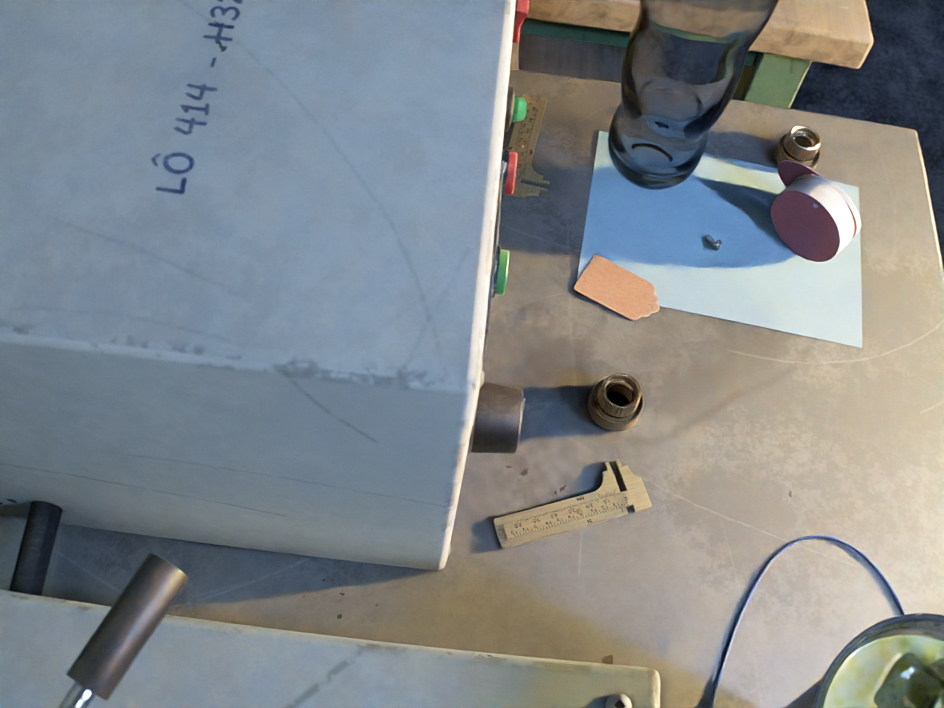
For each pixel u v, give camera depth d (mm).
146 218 359
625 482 551
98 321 339
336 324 345
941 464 575
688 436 571
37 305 340
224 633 443
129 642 357
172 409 373
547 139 663
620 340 596
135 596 362
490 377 578
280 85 393
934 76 1865
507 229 626
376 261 358
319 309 348
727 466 564
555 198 640
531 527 535
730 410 581
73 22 402
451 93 398
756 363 597
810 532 549
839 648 520
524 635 512
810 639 521
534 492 548
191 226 359
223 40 402
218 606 506
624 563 534
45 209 358
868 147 686
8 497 485
